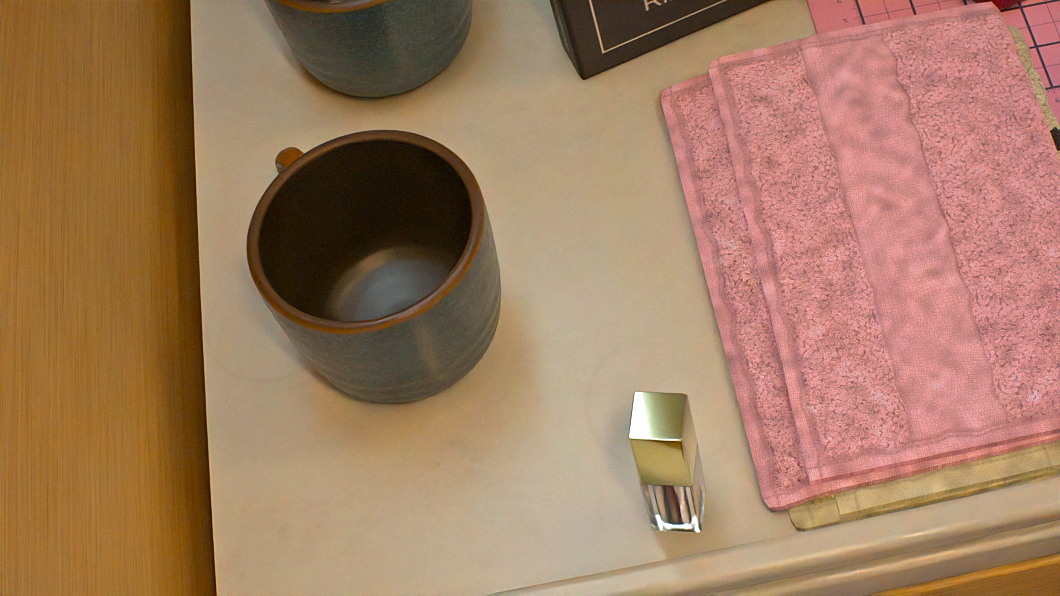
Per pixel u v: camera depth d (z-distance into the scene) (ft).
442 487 2.558
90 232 2.515
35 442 2.120
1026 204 2.576
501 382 2.631
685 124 2.783
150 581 2.452
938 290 2.527
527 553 2.482
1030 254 2.531
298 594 2.507
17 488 2.028
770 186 2.666
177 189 3.061
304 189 2.574
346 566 2.518
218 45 3.071
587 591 2.388
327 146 2.546
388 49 2.773
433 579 2.485
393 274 2.721
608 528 2.481
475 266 2.424
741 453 2.506
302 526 2.562
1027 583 2.583
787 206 2.643
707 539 2.447
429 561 2.501
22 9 2.395
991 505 2.351
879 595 2.553
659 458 2.276
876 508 2.409
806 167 2.674
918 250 2.567
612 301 2.670
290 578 2.522
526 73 2.922
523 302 2.696
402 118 2.917
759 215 2.644
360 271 2.721
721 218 2.679
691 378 2.581
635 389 2.587
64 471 2.201
